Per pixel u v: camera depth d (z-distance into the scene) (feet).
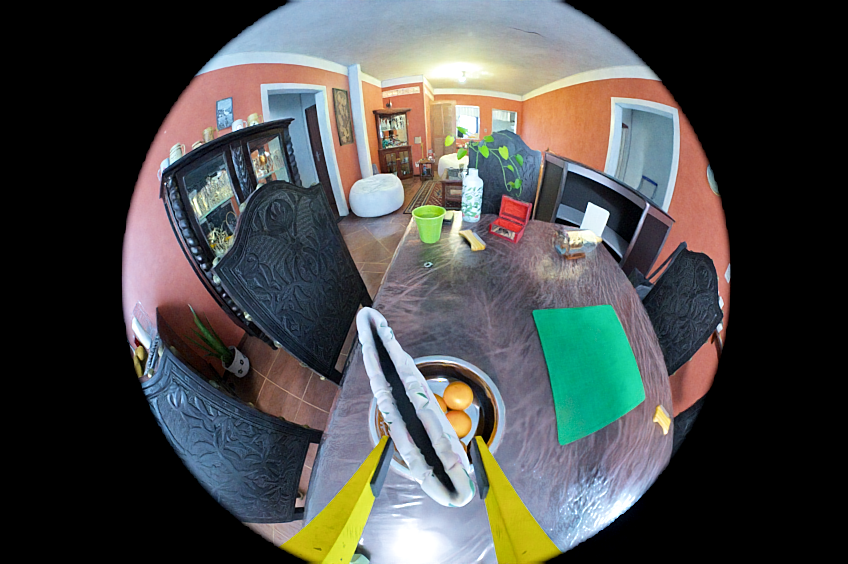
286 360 3.551
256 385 2.889
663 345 0.952
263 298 1.042
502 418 0.669
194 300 2.048
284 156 3.250
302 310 1.448
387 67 6.546
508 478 0.566
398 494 0.546
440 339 1.324
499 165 2.929
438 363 0.949
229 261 0.755
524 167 2.836
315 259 1.644
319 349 1.619
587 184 4.199
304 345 1.425
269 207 1.058
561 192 3.861
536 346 1.198
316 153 8.808
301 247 1.451
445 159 12.726
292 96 5.352
